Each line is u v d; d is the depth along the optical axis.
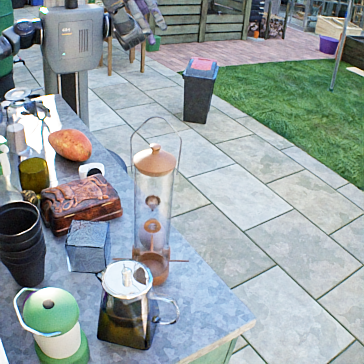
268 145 3.116
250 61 5.140
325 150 3.143
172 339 0.635
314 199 2.539
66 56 1.626
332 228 2.294
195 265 0.790
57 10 1.527
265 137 3.232
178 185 2.543
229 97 3.874
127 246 0.819
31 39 1.516
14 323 0.619
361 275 1.963
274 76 4.646
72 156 1.027
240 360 1.512
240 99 3.887
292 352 1.551
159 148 0.589
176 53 5.133
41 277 0.698
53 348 0.503
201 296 0.722
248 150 3.014
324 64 5.533
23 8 8.133
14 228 0.679
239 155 2.936
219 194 2.498
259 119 3.498
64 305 0.503
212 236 2.161
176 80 4.203
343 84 4.775
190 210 2.345
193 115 3.290
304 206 2.464
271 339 1.609
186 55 5.084
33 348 0.584
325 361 1.508
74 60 1.656
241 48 5.716
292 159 2.971
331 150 3.155
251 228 2.250
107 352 0.600
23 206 0.670
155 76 4.265
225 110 3.622
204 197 2.458
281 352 1.551
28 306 0.497
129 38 1.364
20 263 0.628
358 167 2.959
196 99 3.189
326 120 3.686
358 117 3.875
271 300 1.801
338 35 7.437
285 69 4.957
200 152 2.923
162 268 0.764
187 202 2.400
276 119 3.562
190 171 2.694
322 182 2.726
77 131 1.043
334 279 1.934
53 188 0.869
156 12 0.892
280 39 6.666
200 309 0.696
